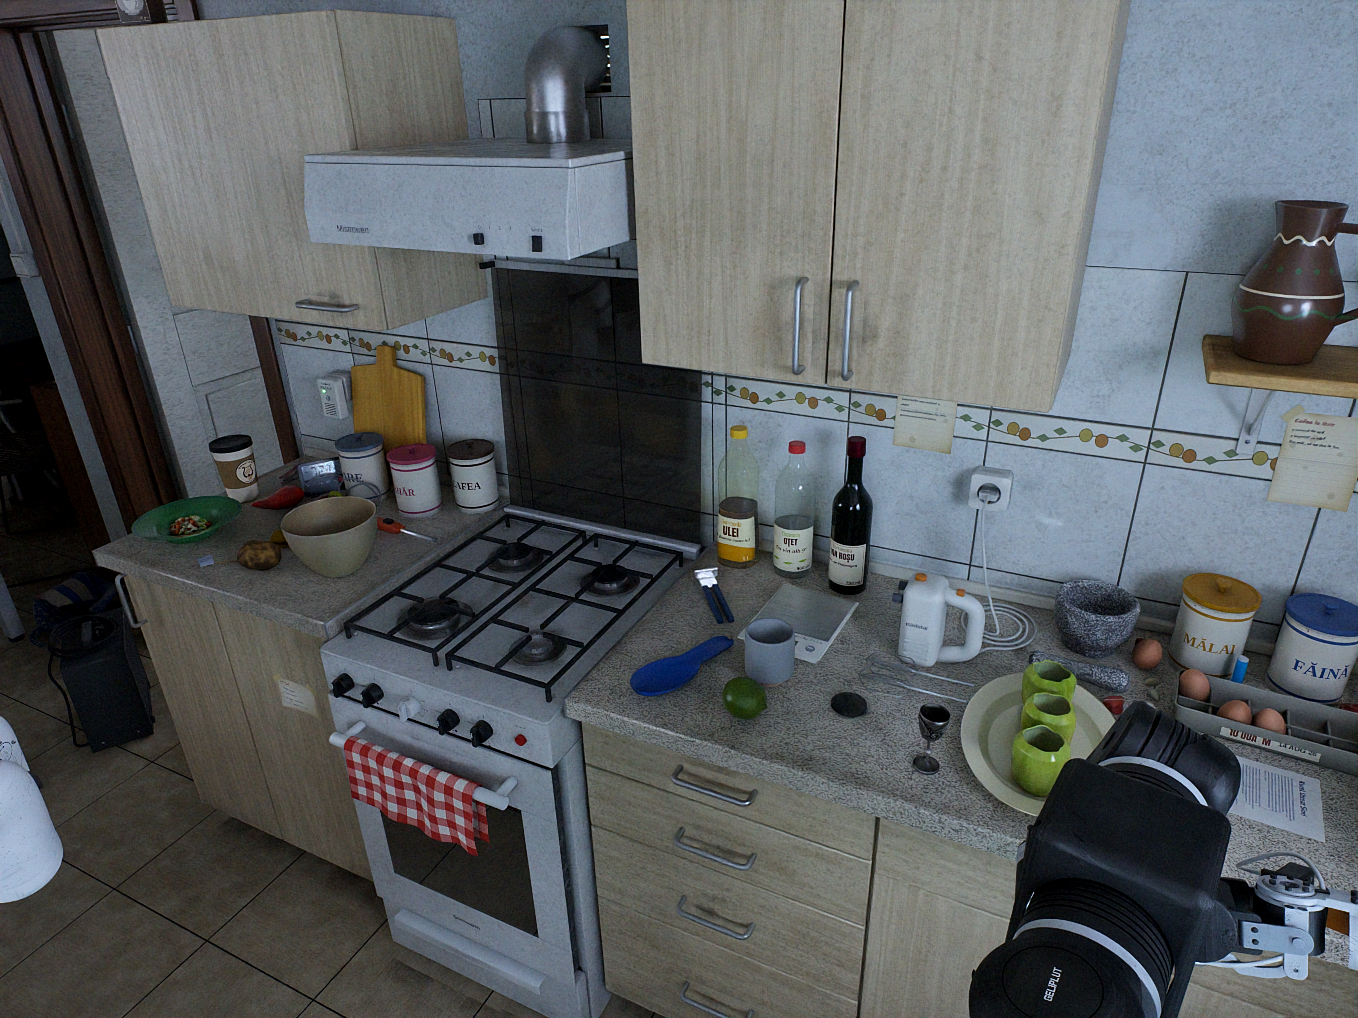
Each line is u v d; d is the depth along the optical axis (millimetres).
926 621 1398
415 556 1835
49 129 2455
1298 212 1110
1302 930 791
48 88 2447
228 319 2992
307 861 2198
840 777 1226
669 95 1218
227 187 1666
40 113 2438
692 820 1439
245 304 1775
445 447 2134
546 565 1845
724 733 1315
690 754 1320
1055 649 1488
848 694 1374
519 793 1484
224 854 2224
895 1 1050
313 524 1812
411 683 1505
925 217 1133
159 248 1823
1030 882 652
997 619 1574
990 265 1122
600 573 1730
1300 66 1153
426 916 1797
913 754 1265
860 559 1625
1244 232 1252
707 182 1244
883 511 1682
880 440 1626
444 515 2008
